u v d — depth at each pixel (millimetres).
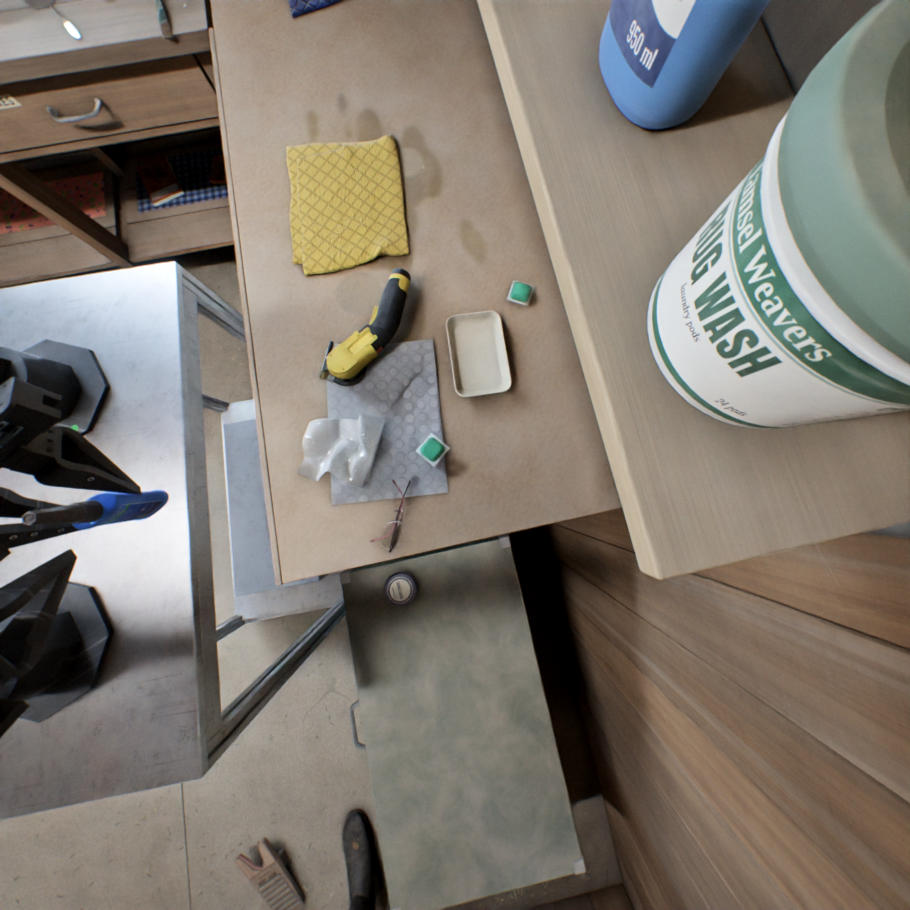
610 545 748
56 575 232
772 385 156
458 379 642
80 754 514
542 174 237
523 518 608
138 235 1419
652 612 625
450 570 935
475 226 703
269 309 671
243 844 1285
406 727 872
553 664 1391
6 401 212
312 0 787
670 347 196
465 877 821
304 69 766
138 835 1288
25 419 220
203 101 939
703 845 619
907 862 285
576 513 610
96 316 629
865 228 97
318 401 641
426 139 737
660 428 208
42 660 483
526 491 616
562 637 1408
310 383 647
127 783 508
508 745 867
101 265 1399
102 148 1387
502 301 676
